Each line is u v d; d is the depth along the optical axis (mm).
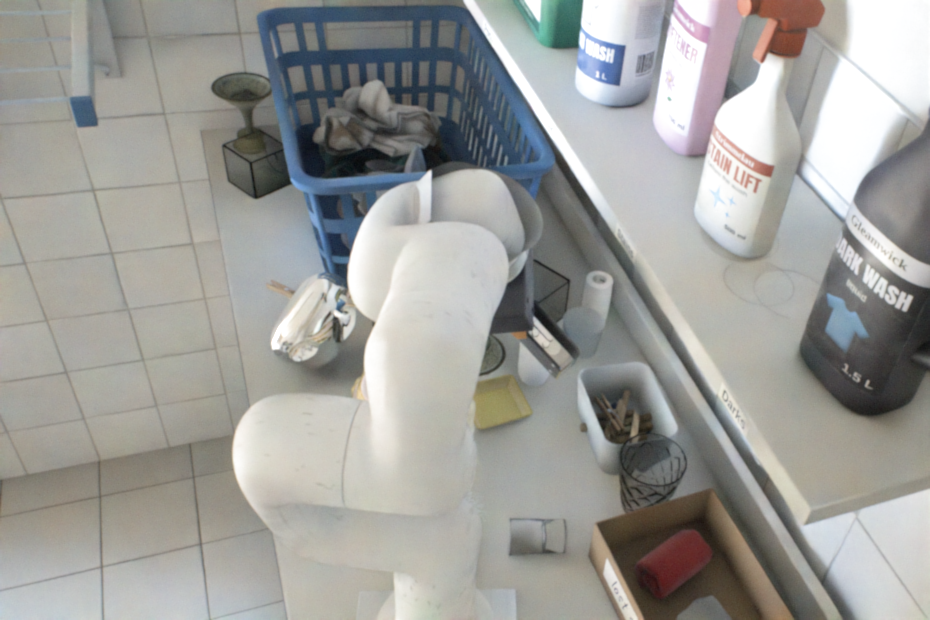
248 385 1294
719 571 1177
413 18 1677
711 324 823
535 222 844
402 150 1584
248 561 2089
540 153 1387
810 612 1118
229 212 1570
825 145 992
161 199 1840
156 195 1830
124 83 1663
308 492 646
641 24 1020
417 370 597
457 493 657
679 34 966
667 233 916
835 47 955
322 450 636
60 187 1744
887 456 734
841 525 1089
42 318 1912
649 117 1084
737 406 757
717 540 1201
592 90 1078
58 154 1702
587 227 1589
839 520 1091
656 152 1028
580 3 1141
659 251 892
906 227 654
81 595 1973
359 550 816
